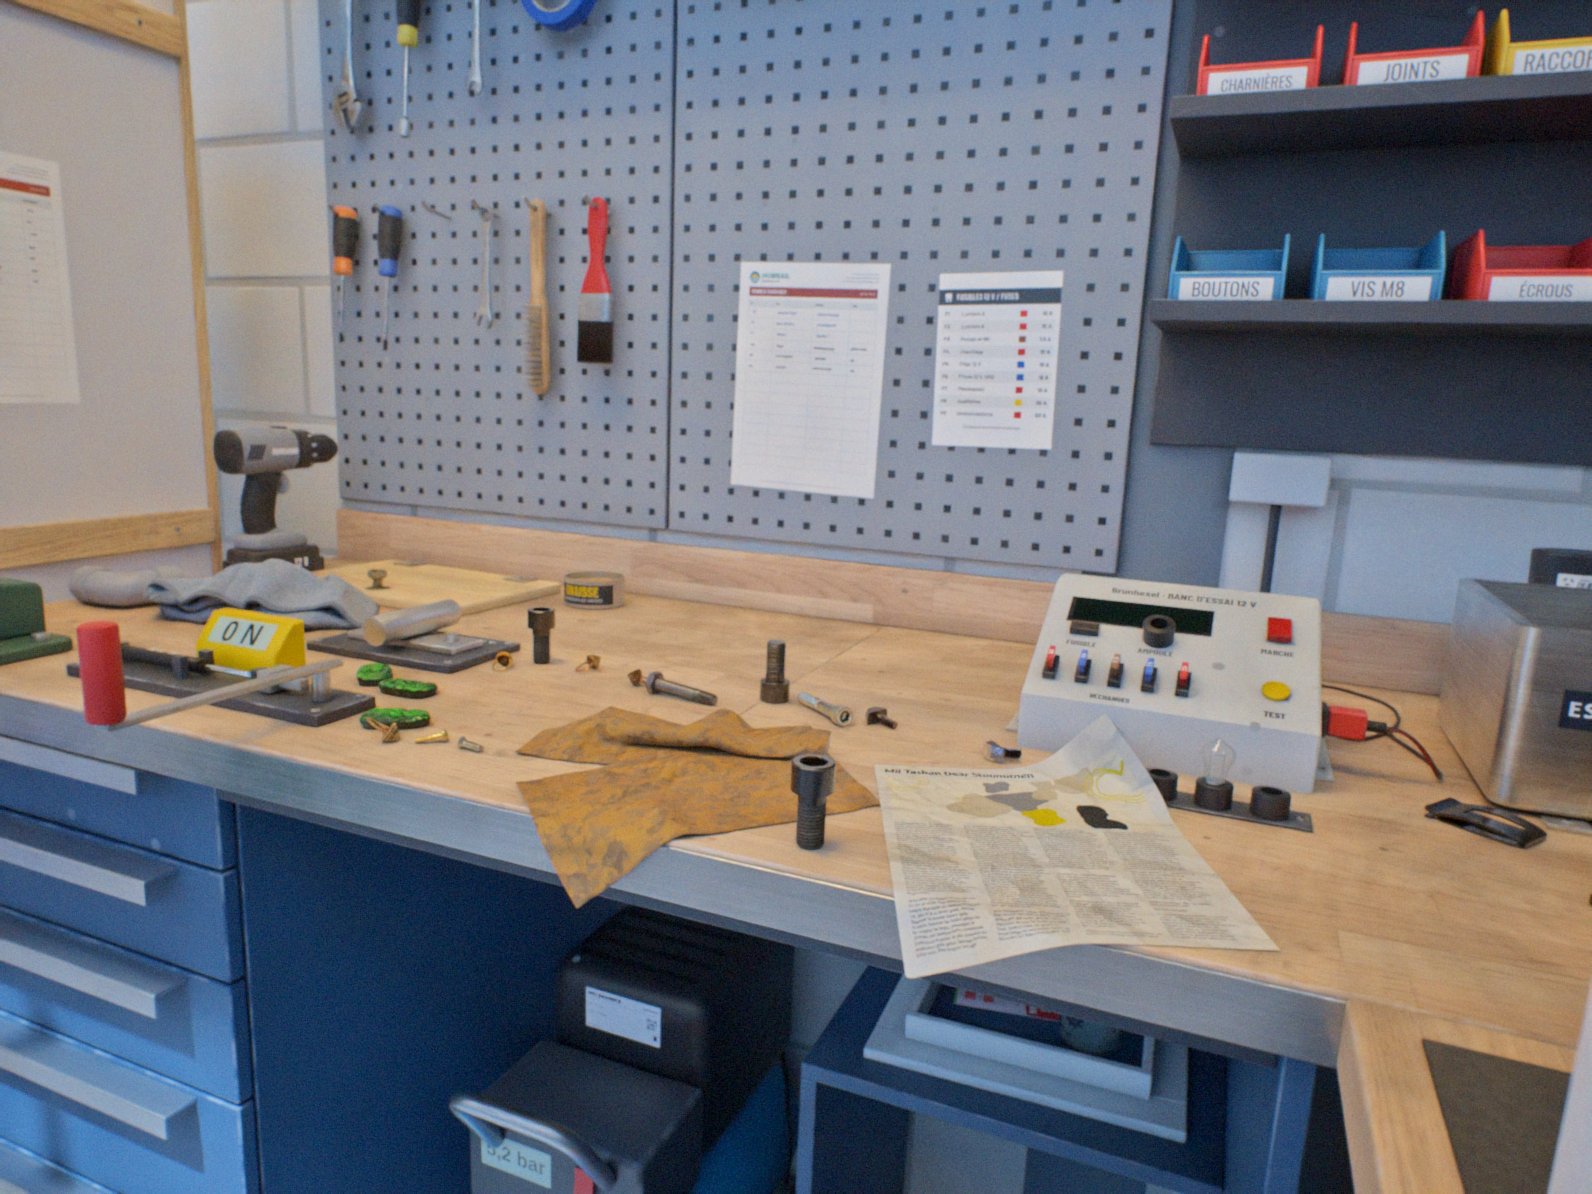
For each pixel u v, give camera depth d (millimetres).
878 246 1323
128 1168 1104
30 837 1041
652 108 1413
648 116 1417
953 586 1356
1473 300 946
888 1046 1101
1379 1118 457
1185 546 1251
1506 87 911
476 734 906
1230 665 912
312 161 1678
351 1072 1147
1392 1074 488
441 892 1253
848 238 1337
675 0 1382
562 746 867
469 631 1277
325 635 1230
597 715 964
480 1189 1149
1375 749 963
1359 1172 462
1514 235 1070
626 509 1532
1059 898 647
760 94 1351
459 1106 1028
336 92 1565
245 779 862
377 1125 1195
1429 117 979
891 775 846
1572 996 560
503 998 1393
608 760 849
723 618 1408
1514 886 690
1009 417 1293
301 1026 1074
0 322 1270
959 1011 1190
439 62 1532
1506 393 1094
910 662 1213
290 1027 1060
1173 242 1194
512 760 847
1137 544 1272
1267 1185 608
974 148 1258
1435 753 959
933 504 1350
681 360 1458
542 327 1497
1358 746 970
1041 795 816
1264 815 779
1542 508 1111
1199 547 1245
